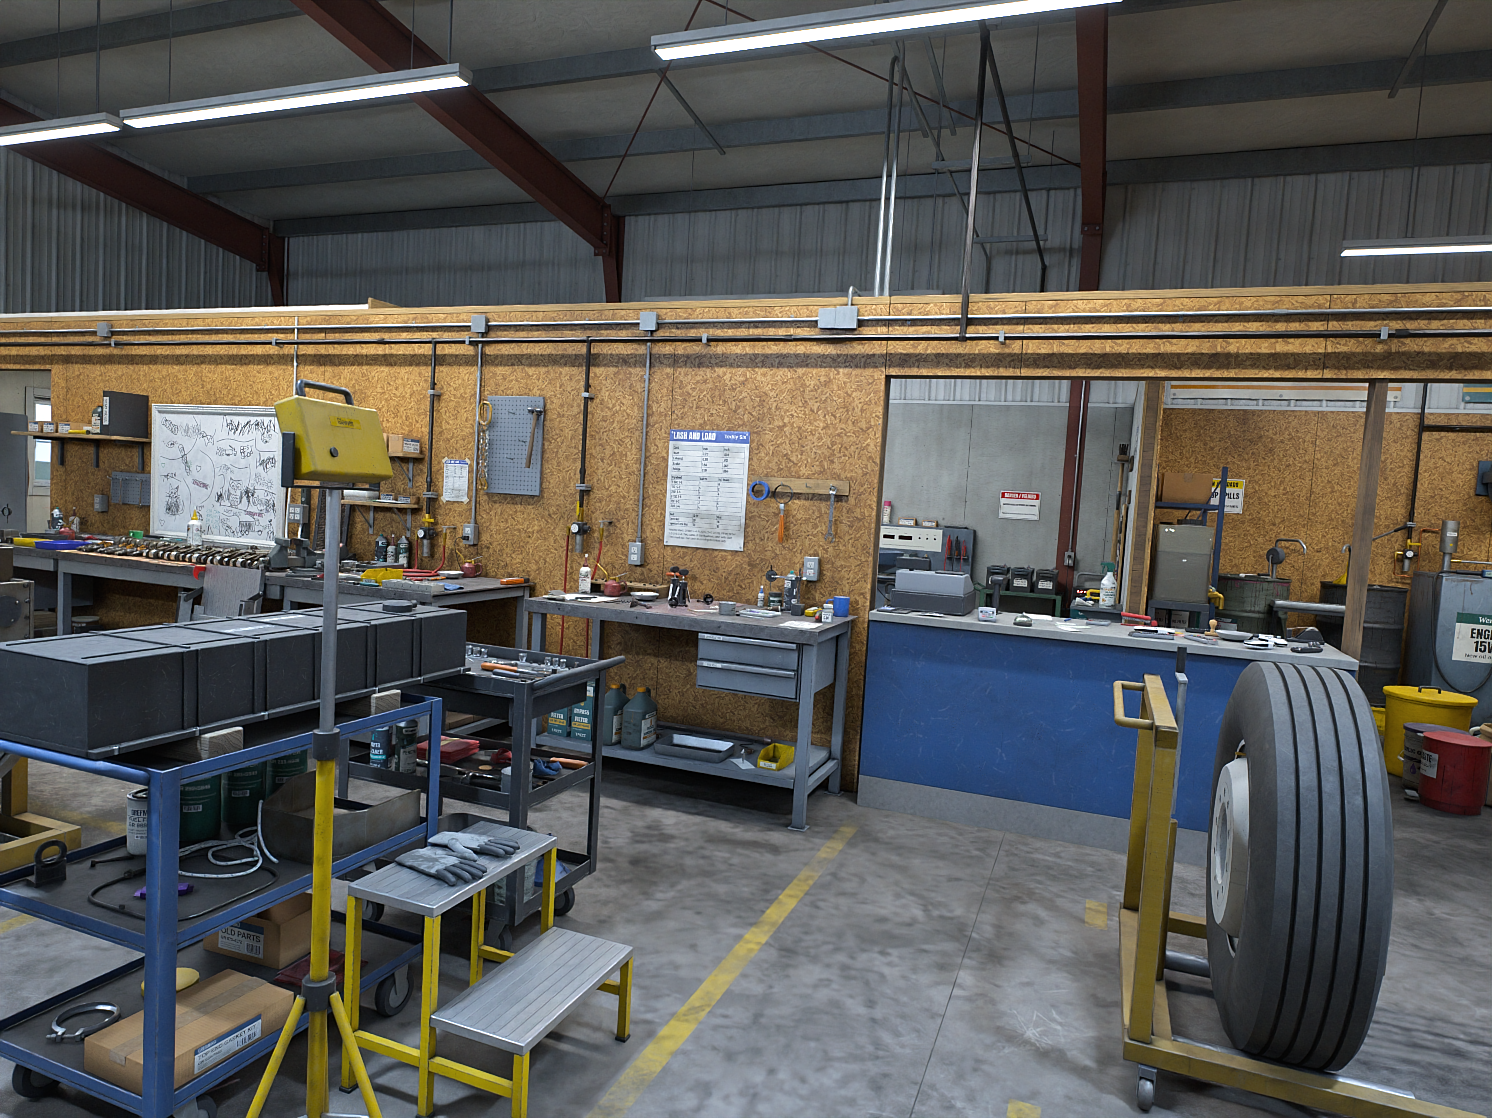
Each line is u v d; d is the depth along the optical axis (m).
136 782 1.777
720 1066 2.381
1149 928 2.303
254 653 2.046
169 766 1.900
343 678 2.296
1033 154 7.881
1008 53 6.532
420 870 2.247
